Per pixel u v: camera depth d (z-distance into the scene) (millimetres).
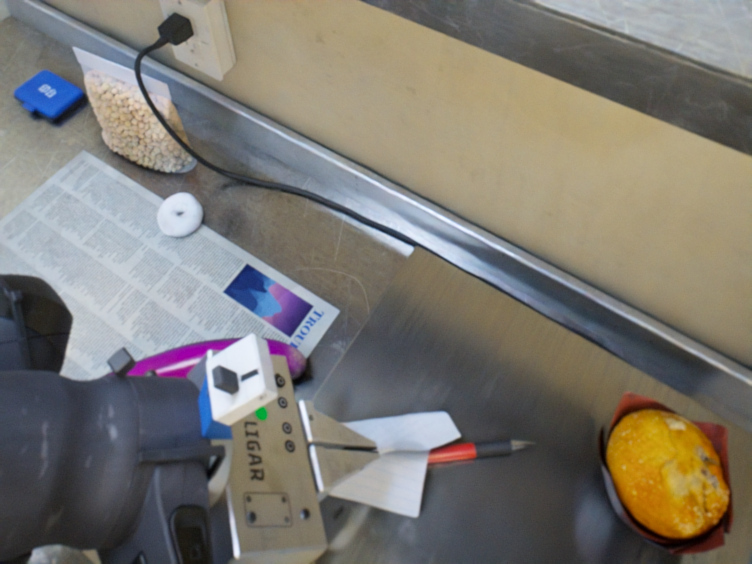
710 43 242
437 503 571
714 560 543
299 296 815
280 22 803
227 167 952
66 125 1016
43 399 405
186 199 892
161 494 412
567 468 586
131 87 896
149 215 901
